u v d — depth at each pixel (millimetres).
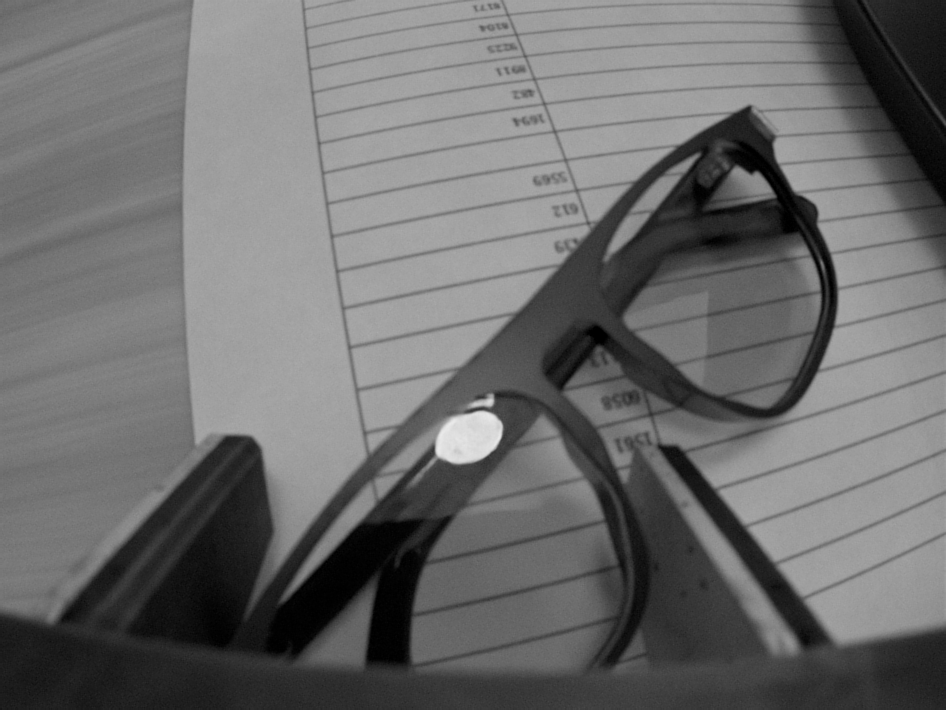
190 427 113
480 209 128
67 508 107
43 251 126
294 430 113
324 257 124
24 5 156
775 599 55
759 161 113
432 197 129
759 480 111
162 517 68
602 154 133
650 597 84
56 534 106
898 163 136
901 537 107
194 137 134
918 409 115
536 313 88
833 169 134
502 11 148
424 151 132
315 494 109
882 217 130
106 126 137
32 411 113
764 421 114
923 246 128
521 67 141
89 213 129
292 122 135
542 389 85
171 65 143
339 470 110
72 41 149
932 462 111
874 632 101
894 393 116
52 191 131
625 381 116
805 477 111
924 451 112
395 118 135
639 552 84
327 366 117
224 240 125
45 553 104
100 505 108
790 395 99
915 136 127
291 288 122
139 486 109
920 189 134
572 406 85
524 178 130
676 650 72
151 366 117
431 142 133
